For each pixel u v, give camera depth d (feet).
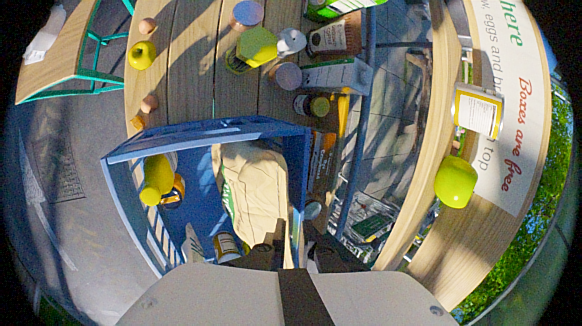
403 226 0.732
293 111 1.710
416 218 0.764
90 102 1.954
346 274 0.189
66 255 2.063
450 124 0.598
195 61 1.097
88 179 2.438
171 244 1.365
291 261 0.802
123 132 2.714
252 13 0.965
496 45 0.278
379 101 6.203
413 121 8.325
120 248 3.384
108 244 3.122
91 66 1.611
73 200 2.215
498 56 0.303
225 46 1.154
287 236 0.710
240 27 1.039
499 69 0.337
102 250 3.018
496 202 0.510
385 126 6.983
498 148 0.482
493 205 0.529
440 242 0.858
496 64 0.341
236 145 0.967
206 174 1.486
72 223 2.248
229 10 1.006
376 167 7.765
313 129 1.613
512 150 0.396
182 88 1.139
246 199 0.811
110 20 1.336
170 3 0.731
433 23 0.376
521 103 0.273
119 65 2.072
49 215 1.582
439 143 0.561
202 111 1.299
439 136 0.536
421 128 6.370
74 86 1.488
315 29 1.323
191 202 1.504
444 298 0.748
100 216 2.841
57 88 1.102
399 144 8.218
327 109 1.504
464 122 0.518
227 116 1.423
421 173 0.631
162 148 0.627
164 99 1.099
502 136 0.446
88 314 2.549
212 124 1.271
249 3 0.910
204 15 0.936
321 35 1.212
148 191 0.645
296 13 1.263
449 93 0.485
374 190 8.499
